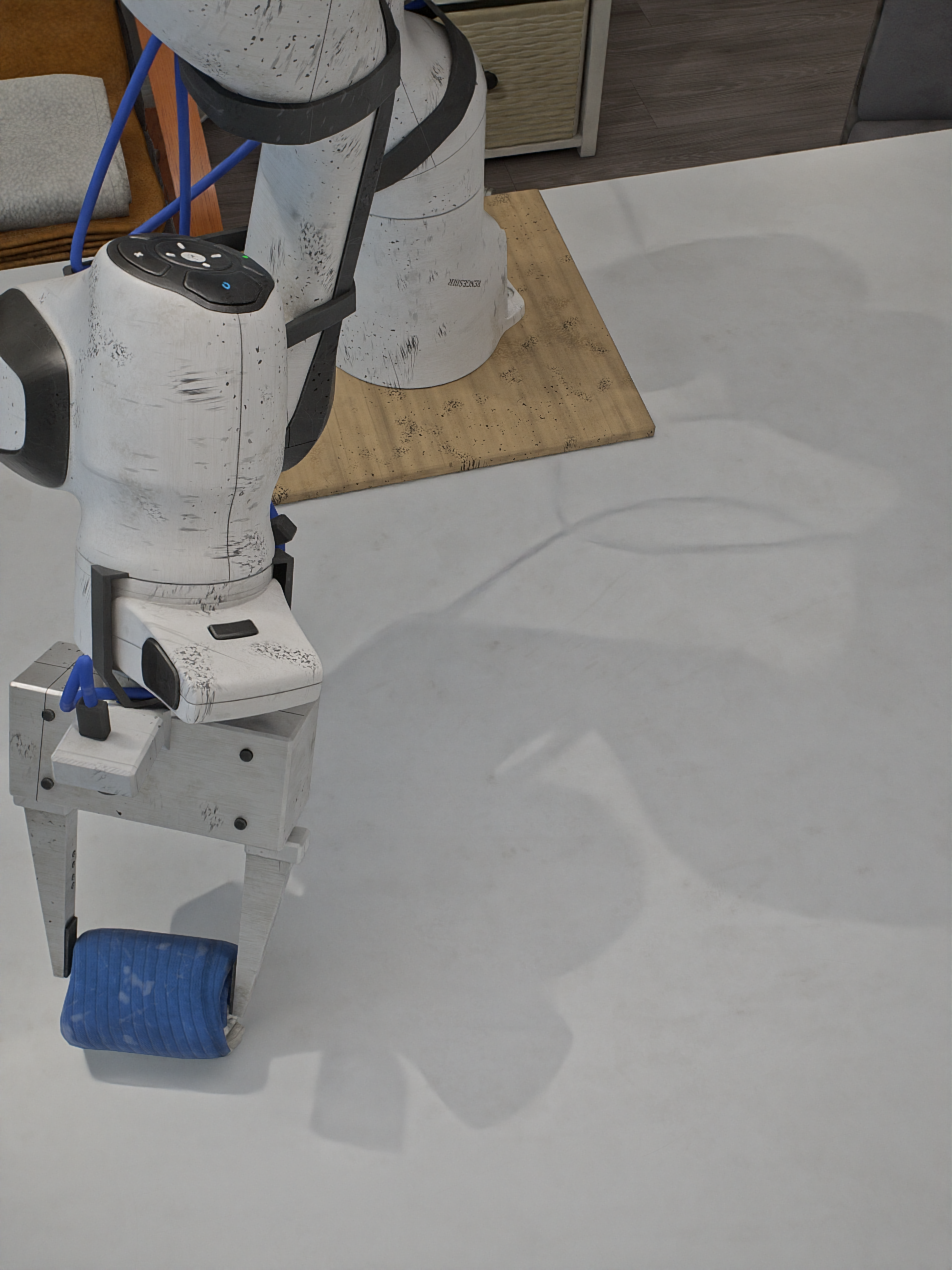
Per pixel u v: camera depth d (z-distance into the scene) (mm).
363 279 946
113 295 521
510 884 771
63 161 1739
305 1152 680
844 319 1074
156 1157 677
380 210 894
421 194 882
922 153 1213
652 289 1092
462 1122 690
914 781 817
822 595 903
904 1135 690
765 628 885
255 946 668
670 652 872
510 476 964
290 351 642
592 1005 728
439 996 730
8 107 1810
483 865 778
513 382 1007
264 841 618
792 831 795
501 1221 661
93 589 561
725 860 782
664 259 1115
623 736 833
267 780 605
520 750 825
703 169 1193
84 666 524
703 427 997
